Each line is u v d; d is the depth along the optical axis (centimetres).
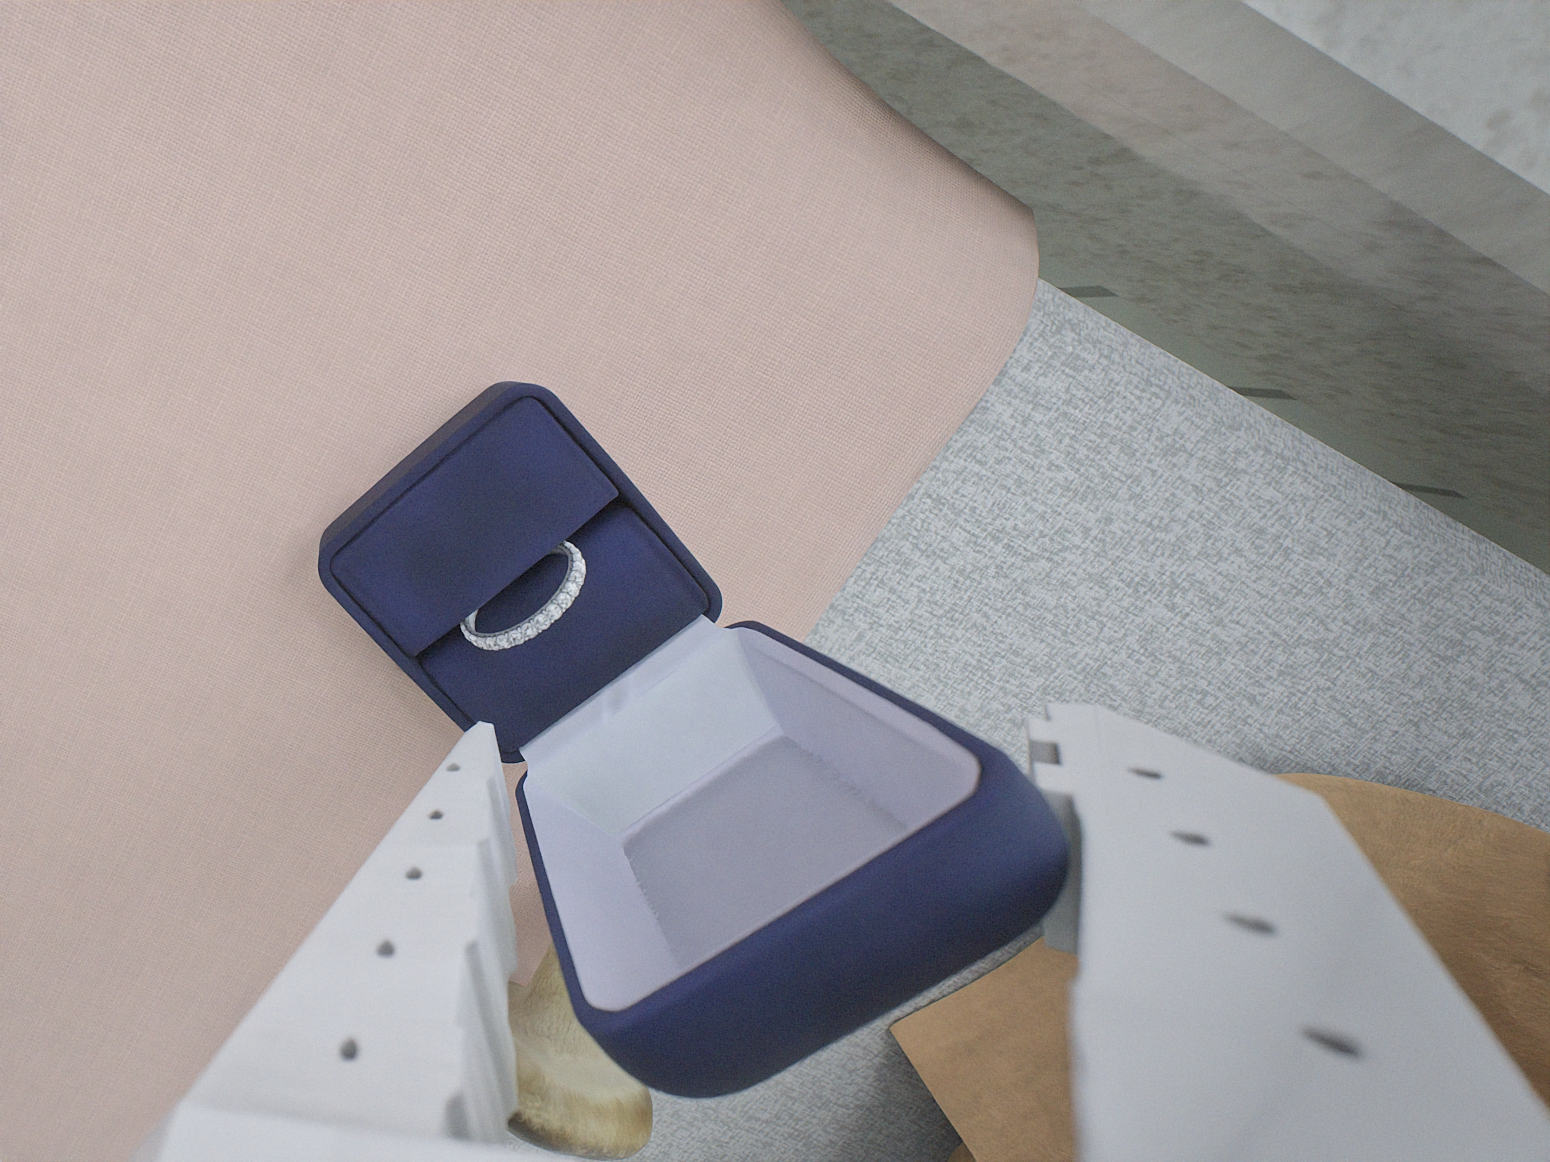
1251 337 15.8
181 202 11.1
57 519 12.5
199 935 14.5
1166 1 8.5
